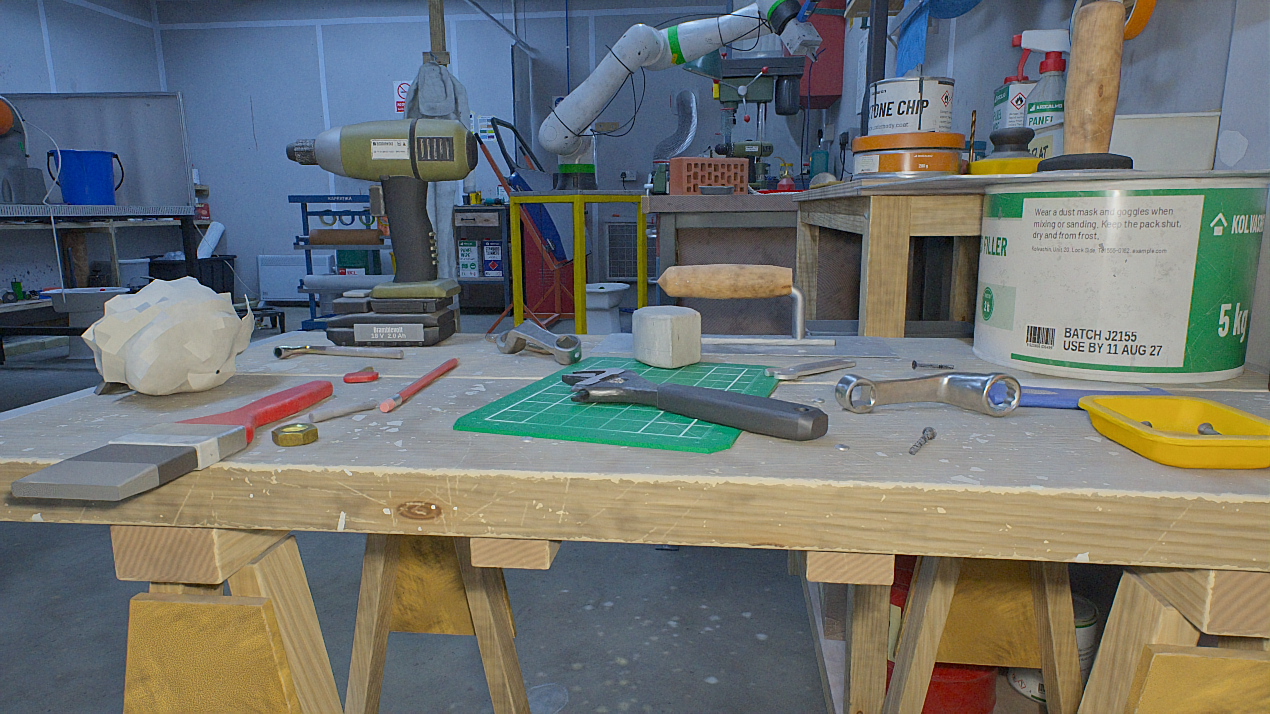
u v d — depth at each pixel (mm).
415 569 882
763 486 394
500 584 873
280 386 610
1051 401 522
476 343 798
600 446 449
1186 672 417
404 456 434
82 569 1978
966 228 876
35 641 1653
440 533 419
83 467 382
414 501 417
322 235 5057
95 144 4372
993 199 668
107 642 1643
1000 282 660
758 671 1510
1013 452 433
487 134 6912
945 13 1566
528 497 409
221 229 7260
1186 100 963
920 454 430
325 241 5061
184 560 451
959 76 1897
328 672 534
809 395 566
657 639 1623
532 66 6764
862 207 950
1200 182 567
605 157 6833
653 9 6568
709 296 760
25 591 1870
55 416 528
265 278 7218
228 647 481
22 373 4376
